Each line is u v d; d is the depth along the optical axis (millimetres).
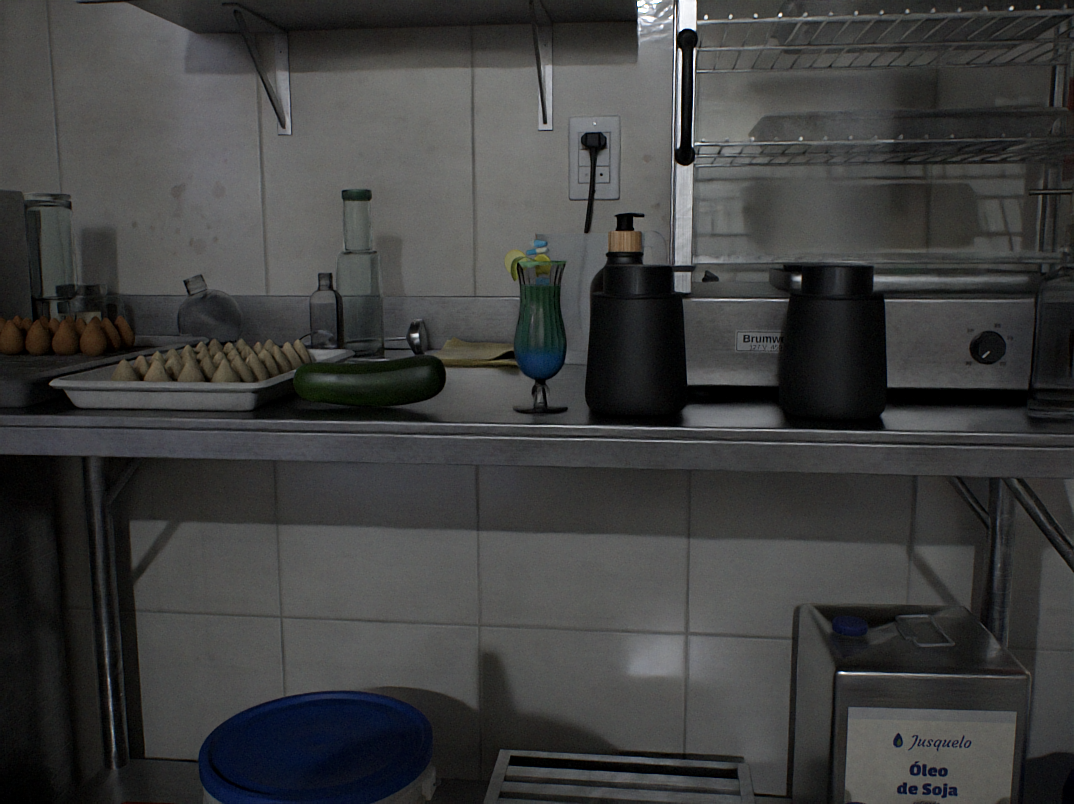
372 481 1617
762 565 1562
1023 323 1005
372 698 1325
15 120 1595
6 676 1542
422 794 1191
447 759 1676
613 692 1623
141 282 1612
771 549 1557
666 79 1469
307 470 1627
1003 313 1005
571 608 1610
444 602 1634
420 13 1405
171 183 1581
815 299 914
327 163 1547
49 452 977
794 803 1482
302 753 1190
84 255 1616
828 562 1549
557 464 919
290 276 1581
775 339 1035
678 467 906
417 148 1527
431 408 1000
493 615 1627
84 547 1696
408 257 1554
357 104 1528
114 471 1668
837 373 909
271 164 1558
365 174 1543
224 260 1590
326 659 1674
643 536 1578
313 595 1659
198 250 1593
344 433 940
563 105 1492
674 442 903
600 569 1594
